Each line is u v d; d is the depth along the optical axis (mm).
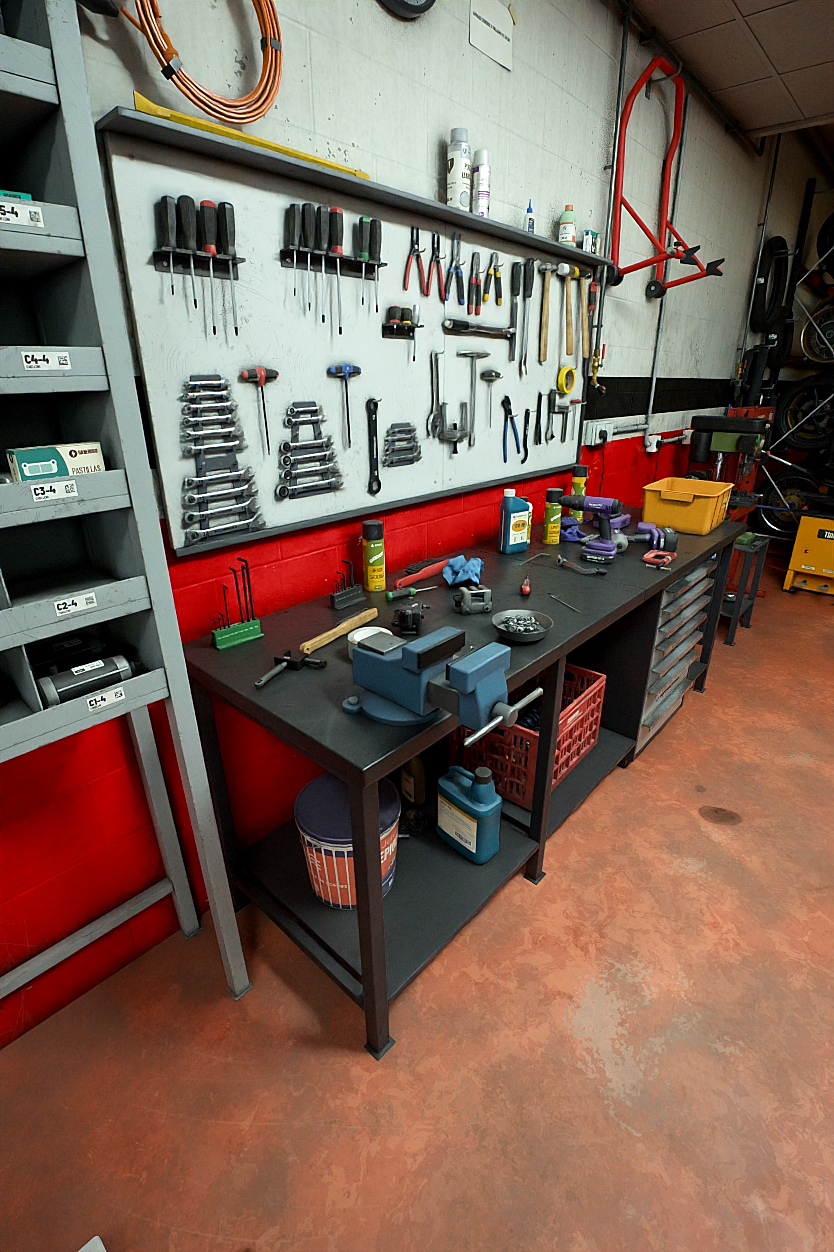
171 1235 1012
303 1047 1330
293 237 1282
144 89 1030
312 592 1669
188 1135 1162
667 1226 1020
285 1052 1320
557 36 1807
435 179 1598
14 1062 1285
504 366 2023
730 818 2029
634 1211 1043
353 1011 1411
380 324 1567
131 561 1020
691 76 2422
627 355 2748
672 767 2304
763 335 4367
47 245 762
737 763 2322
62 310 910
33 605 870
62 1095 1225
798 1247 983
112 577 1106
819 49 2284
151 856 1492
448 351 1793
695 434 3275
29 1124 1171
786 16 2076
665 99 2406
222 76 1121
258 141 1124
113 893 1435
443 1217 1041
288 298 1343
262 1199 1065
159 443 1213
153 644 1065
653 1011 1401
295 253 1299
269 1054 1315
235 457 1349
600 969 1509
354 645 1284
